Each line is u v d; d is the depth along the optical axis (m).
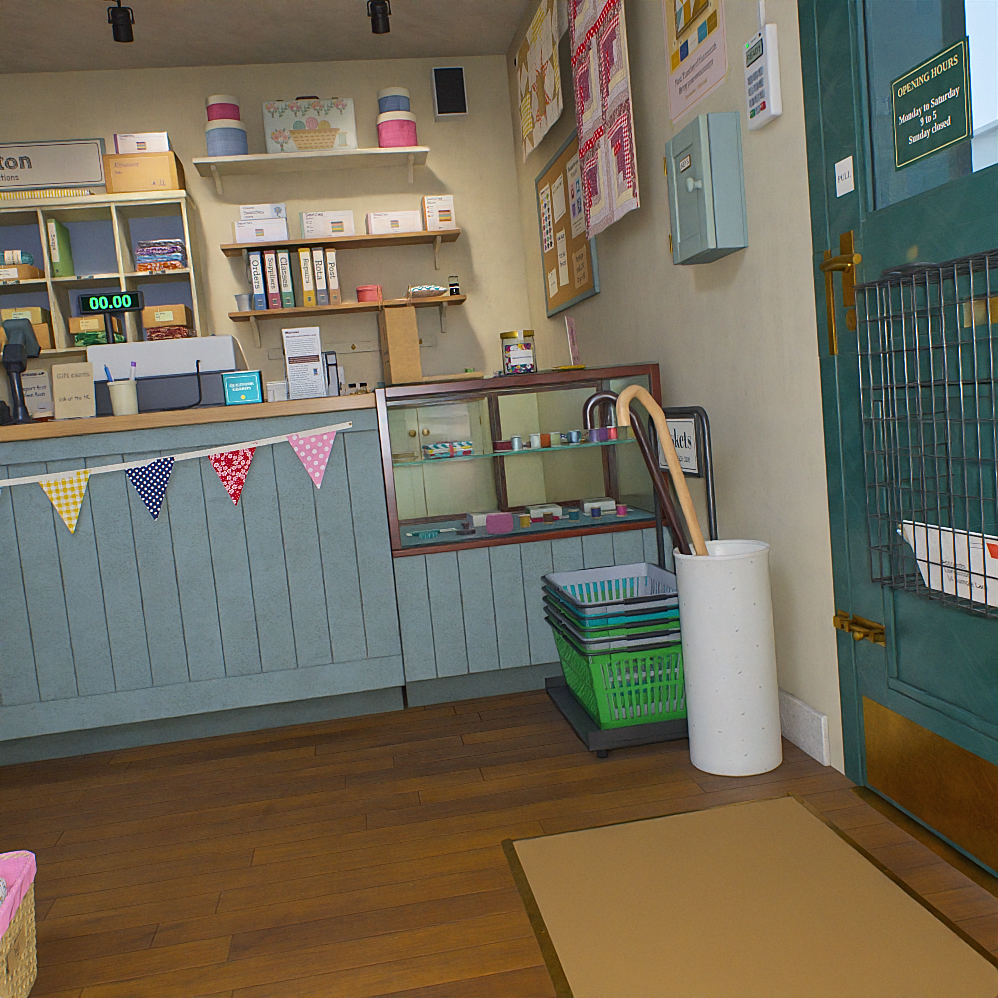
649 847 1.761
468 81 4.592
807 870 1.626
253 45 4.212
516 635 2.764
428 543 2.732
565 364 4.084
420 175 4.591
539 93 3.707
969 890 1.526
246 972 1.487
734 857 1.694
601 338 3.488
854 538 1.865
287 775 2.309
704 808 1.911
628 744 2.208
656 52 2.634
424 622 2.718
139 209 4.238
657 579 2.553
